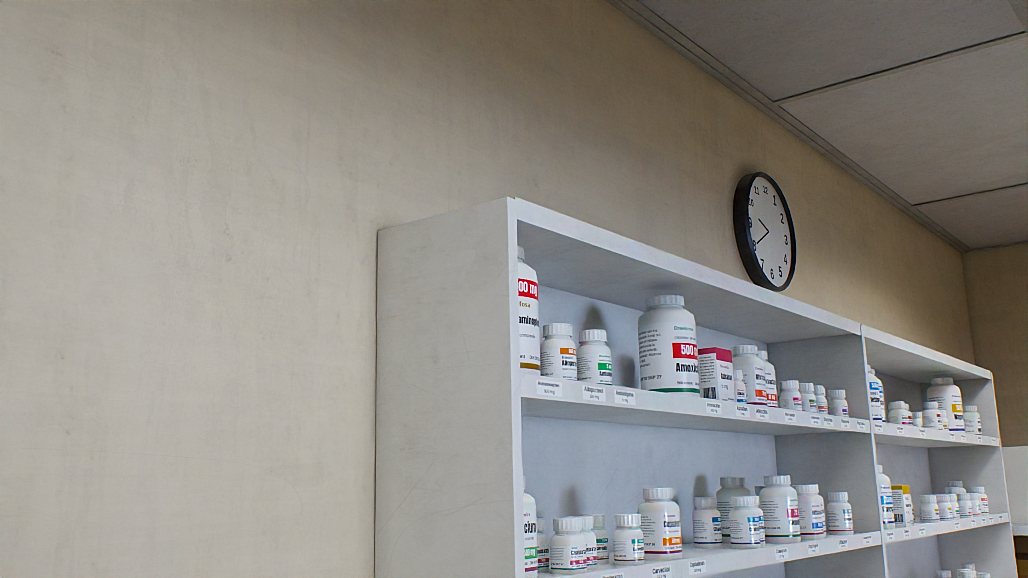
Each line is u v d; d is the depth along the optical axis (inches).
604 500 64.68
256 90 46.16
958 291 155.62
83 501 36.55
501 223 45.81
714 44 83.88
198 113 43.31
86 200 38.43
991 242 155.69
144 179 40.64
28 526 34.81
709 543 65.92
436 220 48.56
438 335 47.27
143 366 39.34
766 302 69.18
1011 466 129.89
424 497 46.23
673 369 60.45
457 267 47.17
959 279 157.42
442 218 48.32
